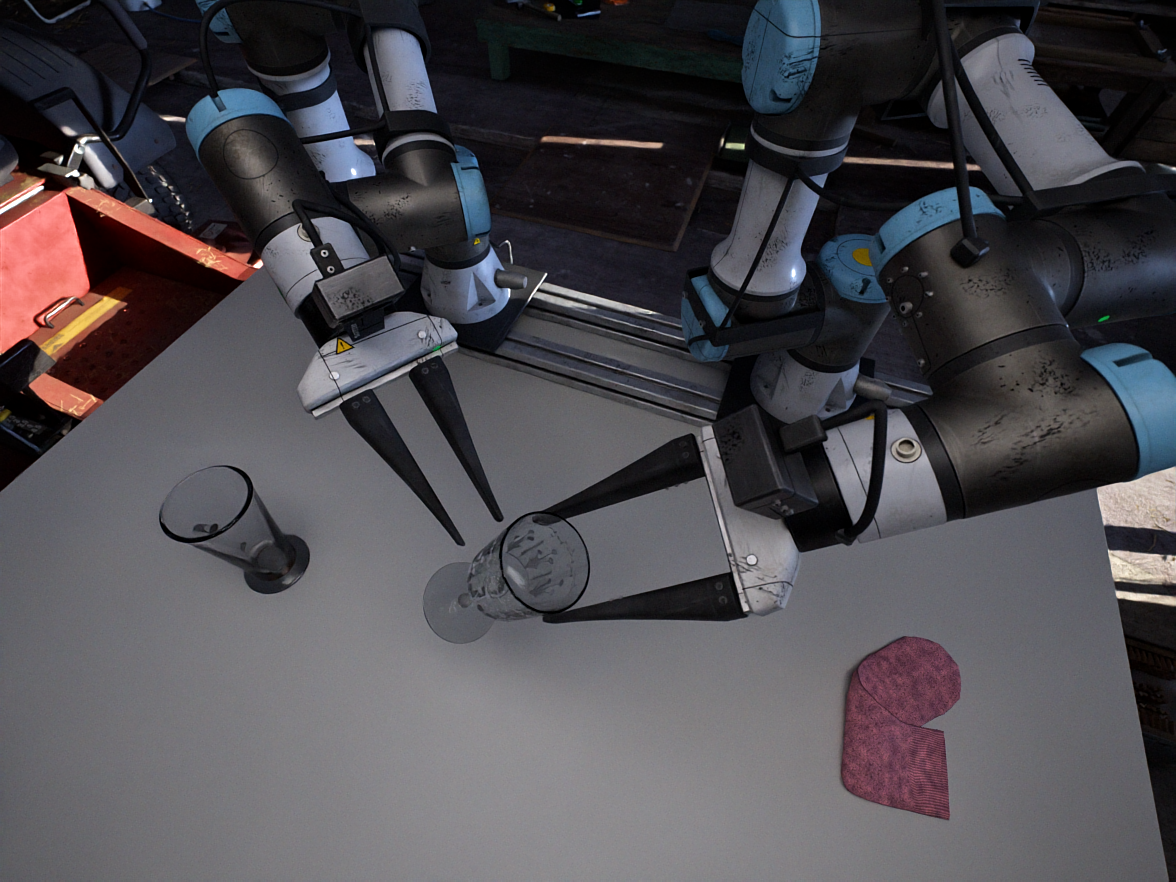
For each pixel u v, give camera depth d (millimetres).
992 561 628
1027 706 540
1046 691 548
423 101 459
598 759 511
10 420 1248
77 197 1521
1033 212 283
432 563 622
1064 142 319
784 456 241
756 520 294
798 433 242
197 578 610
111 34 3685
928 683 544
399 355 364
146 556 625
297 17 459
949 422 259
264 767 506
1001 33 349
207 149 344
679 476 341
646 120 3027
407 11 455
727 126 2880
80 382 1421
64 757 509
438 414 377
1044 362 247
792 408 664
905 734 509
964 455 252
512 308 804
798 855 471
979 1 345
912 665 554
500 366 799
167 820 482
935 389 287
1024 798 496
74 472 689
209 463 698
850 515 272
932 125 3015
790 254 488
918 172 2729
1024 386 248
